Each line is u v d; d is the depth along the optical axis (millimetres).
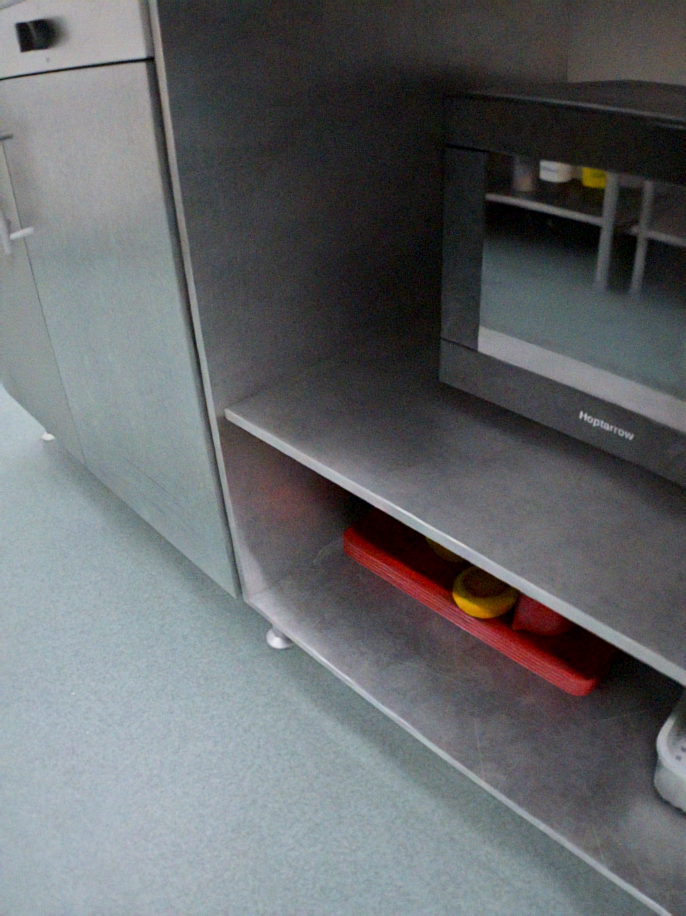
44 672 888
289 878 648
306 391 692
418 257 796
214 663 899
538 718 655
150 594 1011
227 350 647
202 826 701
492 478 557
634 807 560
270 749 785
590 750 617
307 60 570
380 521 886
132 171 567
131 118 531
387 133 678
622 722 639
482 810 701
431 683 703
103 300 734
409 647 746
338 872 652
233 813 714
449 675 710
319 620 786
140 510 959
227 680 875
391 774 749
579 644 699
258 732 806
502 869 640
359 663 731
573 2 809
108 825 700
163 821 706
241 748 787
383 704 685
